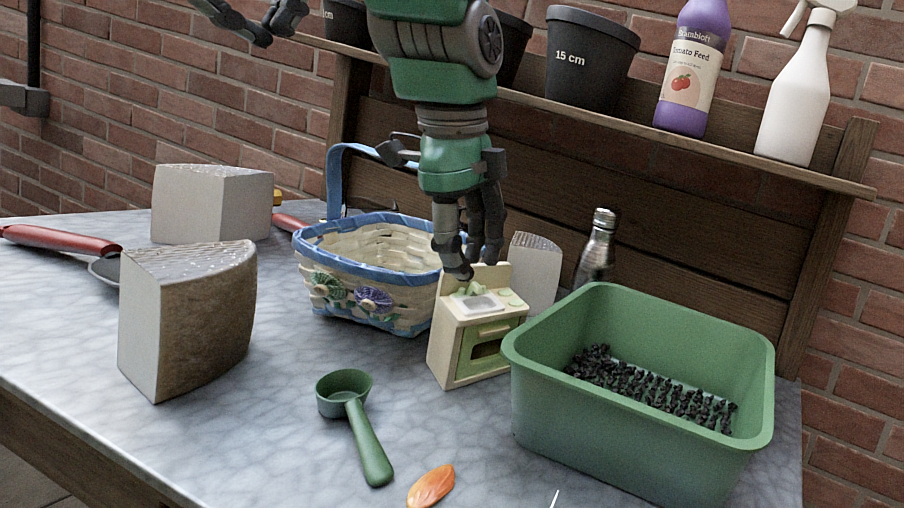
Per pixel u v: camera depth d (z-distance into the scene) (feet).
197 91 3.358
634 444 1.186
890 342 2.195
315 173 3.111
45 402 1.055
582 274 2.074
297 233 1.529
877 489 2.284
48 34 3.778
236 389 1.238
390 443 1.198
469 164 1.244
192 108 3.396
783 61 2.200
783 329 2.163
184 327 1.128
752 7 2.216
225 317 1.224
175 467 0.987
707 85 1.872
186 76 3.382
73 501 2.983
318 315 1.668
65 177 3.921
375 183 2.828
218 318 1.204
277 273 1.878
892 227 2.140
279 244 2.134
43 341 1.223
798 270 2.167
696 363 1.841
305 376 1.353
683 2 2.306
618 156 2.488
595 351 1.869
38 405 1.055
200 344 1.174
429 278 1.563
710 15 1.786
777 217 2.292
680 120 1.855
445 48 1.087
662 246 2.345
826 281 2.063
